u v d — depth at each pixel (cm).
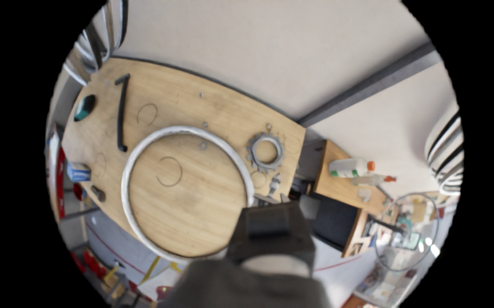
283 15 13.6
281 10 12.7
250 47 23.8
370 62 13.6
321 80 25.6
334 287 151.5
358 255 184.2
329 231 84.3
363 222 61.8
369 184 40.4
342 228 74.1
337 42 14.4
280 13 13.4
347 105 24.9
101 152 21.3
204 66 34.2
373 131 30.4
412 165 27.0
